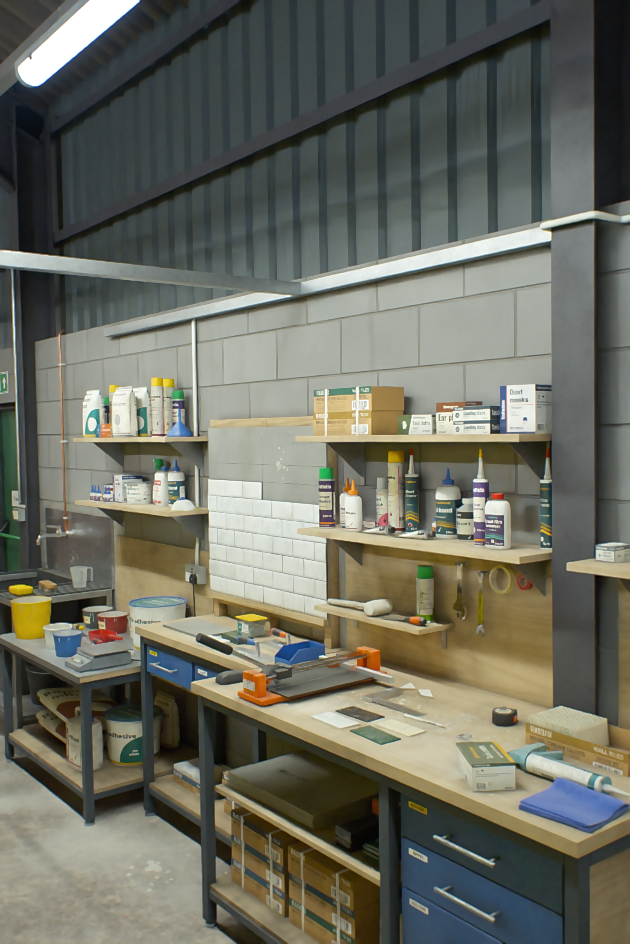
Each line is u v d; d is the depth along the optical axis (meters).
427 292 3.293
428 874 2.410
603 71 2.713
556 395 2.716
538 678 2.947
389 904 2.504
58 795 4.549
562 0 2.642
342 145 3.973
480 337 3.101
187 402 4.700
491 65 3.313
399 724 2.757
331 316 3.735
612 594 2.729
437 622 3.245
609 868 2.134
